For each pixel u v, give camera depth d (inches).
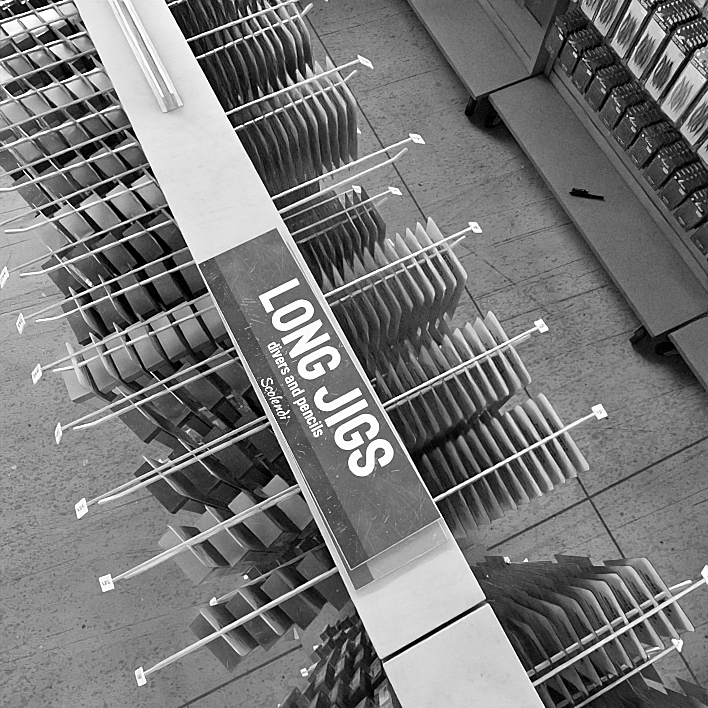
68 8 29.26
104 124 26.74
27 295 79.65
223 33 28.75
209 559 20.44
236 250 20.60
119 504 70.06
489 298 78.90
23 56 27.48
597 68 70.70
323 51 94.05
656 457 71.42
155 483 21.08
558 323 77.57
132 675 63.83
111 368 22.35
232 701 62.90
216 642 19.29
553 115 82.97
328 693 28.62
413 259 23.29
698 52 56.14
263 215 21.38
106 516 69.60
